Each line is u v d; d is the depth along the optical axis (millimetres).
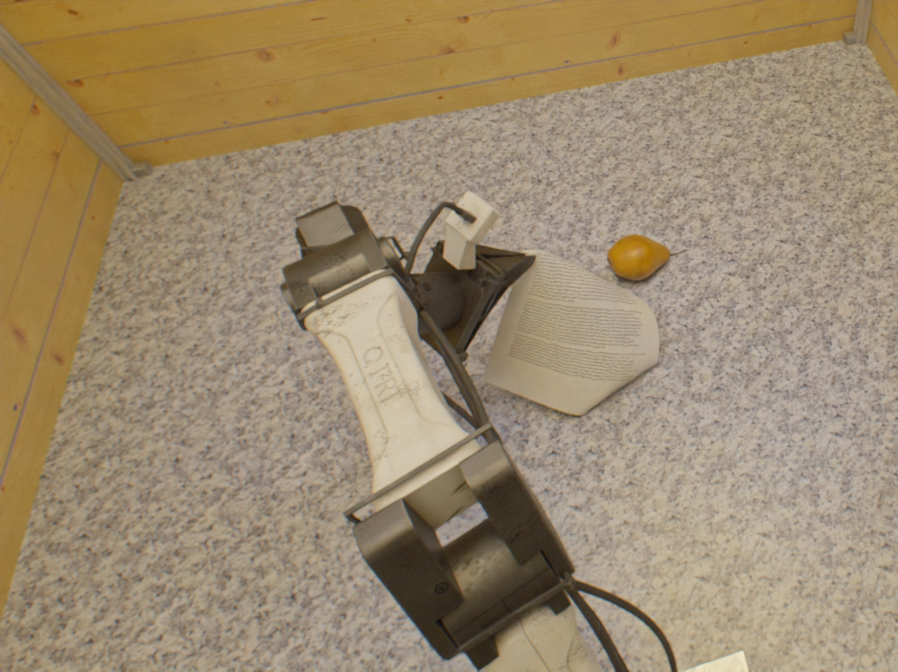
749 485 875
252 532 835
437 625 454
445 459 460
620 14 1190
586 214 1115
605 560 823
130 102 1066
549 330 867
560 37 1191
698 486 874
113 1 955
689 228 1102
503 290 786
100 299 1014
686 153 1193
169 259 1055
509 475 454
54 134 1016
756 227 1105
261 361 962
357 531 430
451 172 1161
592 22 1187
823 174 1170
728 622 788
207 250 1065
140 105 1074
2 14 928
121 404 923
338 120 1191
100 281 1031
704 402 937
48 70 998
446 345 584
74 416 913
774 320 1010
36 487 859
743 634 781
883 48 1295
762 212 1123
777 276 1053
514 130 1218
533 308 850
